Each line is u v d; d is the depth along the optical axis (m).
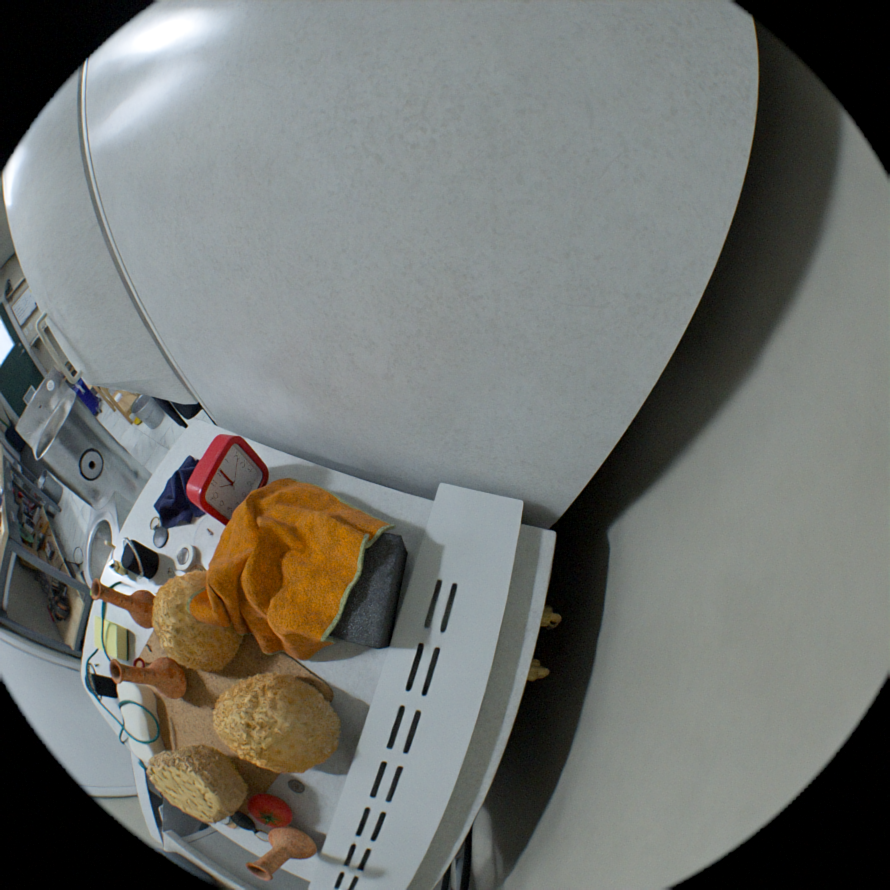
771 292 0.177
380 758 0.205
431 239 0.191
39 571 0.620
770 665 0.090
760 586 0.145
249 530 0.308
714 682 0.140
